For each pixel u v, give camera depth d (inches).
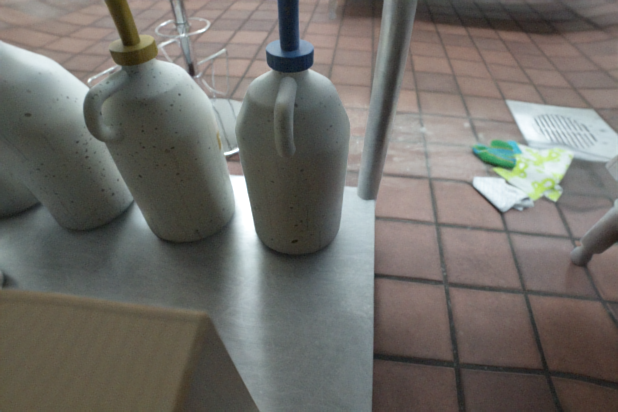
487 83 47.26
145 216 20.29
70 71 48.73
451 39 58.48
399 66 17.07
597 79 49.12
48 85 16.53
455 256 26.93
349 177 33.19
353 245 21.56
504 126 39.79
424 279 25.50
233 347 17.12
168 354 5.26
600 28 62.43
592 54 55.19
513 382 20.41
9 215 22.87
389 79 17.51
